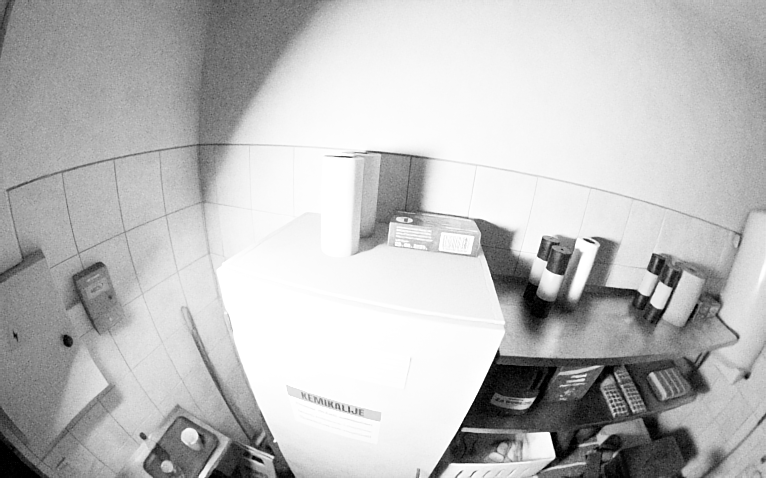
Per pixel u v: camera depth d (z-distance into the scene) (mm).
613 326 610
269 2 697
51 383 204
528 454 805
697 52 415
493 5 599
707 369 687
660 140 594
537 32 599
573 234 769
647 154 625
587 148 678
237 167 922
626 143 637
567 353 528
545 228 784
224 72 809
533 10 576
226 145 903
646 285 658
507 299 763
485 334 422
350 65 739
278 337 521
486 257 852
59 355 264
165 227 812
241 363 1342
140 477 398
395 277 556
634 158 643
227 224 1016
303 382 561
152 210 738
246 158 902
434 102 734
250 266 525
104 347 495
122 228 608
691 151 560
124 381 551
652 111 574
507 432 635
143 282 709
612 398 642
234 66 795
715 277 646
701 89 464
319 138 831
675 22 411
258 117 844
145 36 499
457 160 775
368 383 515
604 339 560
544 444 736
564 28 572
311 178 879
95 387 363
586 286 804
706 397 595
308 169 871
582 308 712
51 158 300
